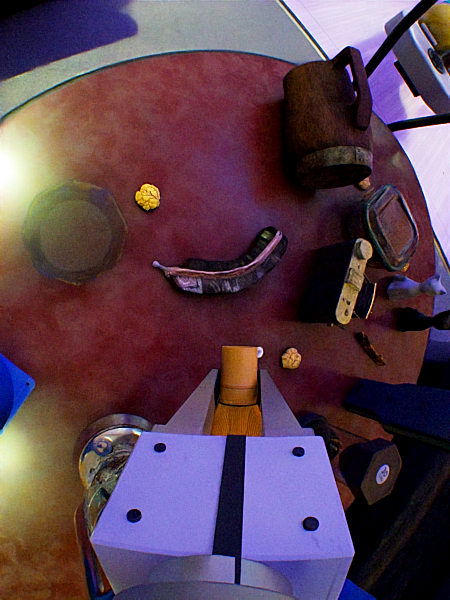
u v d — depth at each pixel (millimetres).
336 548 92
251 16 1108
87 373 346
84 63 815
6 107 715
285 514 109
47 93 326
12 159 310
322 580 94
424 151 1609
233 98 446
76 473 324
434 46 1036
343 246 451
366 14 1494
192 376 405
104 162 361
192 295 409
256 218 456
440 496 852
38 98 321
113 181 366
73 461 326
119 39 863
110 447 310
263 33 1130
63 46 781
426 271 653
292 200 486
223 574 83
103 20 835
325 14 1317
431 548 855
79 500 330
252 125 459
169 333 393
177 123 405
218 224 428
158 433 160
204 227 419
